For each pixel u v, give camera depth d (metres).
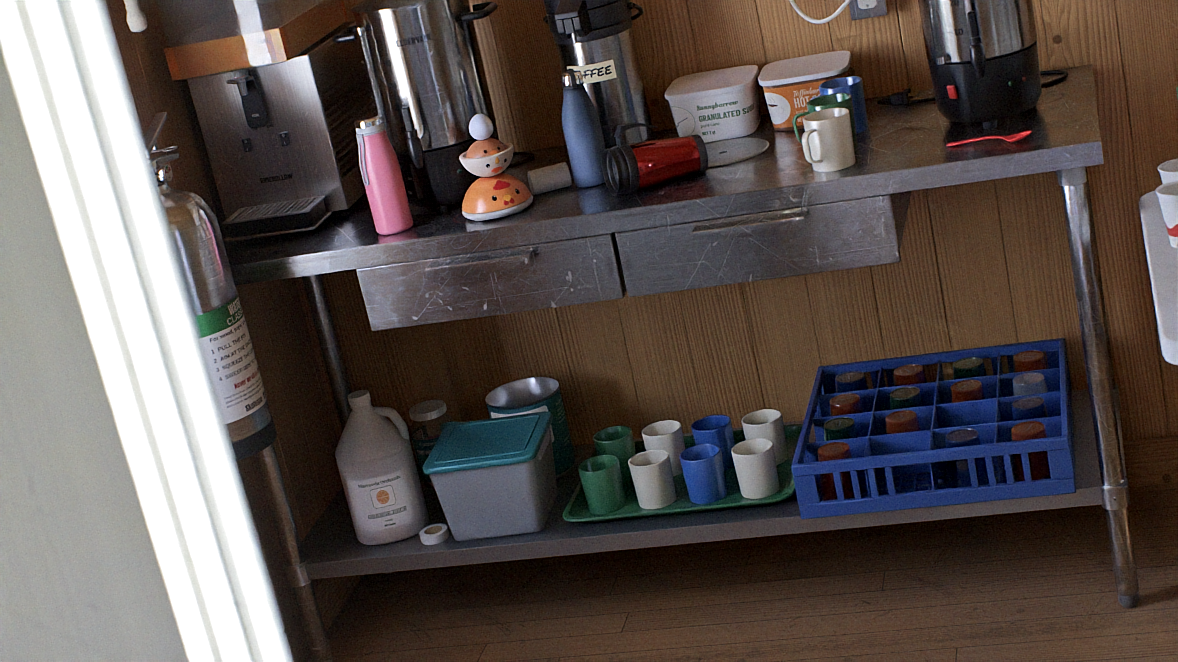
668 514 3.843
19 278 1.525
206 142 3.909
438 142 3.719
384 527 3.984
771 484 3.823
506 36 4.061
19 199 1.504
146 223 1.633
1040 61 3.849
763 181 3.513
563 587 4.225
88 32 1.579
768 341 4.177
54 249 1.515
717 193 3.502
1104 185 3.909
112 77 1.608
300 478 4.258
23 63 1.496
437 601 4.290
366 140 3.654
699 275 3.551
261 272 3.732
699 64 3.996
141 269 1.633
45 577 1.611
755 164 3.633
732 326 4.183
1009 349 4.011
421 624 4.201
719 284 3.549
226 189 3.936
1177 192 3.238
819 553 4.122
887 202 3.429
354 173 3.952
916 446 3.742
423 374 4.379
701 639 3.879
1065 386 3.754
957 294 4.053
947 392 3.944
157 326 1.649
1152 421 4.061
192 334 1.715
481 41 4.076
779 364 4.191
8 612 1.625
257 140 3.884
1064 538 3.958
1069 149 3.326
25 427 1.568
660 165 3.587
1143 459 4.081
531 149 4.137
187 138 3.936
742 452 3.868
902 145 3.544
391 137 3.760
